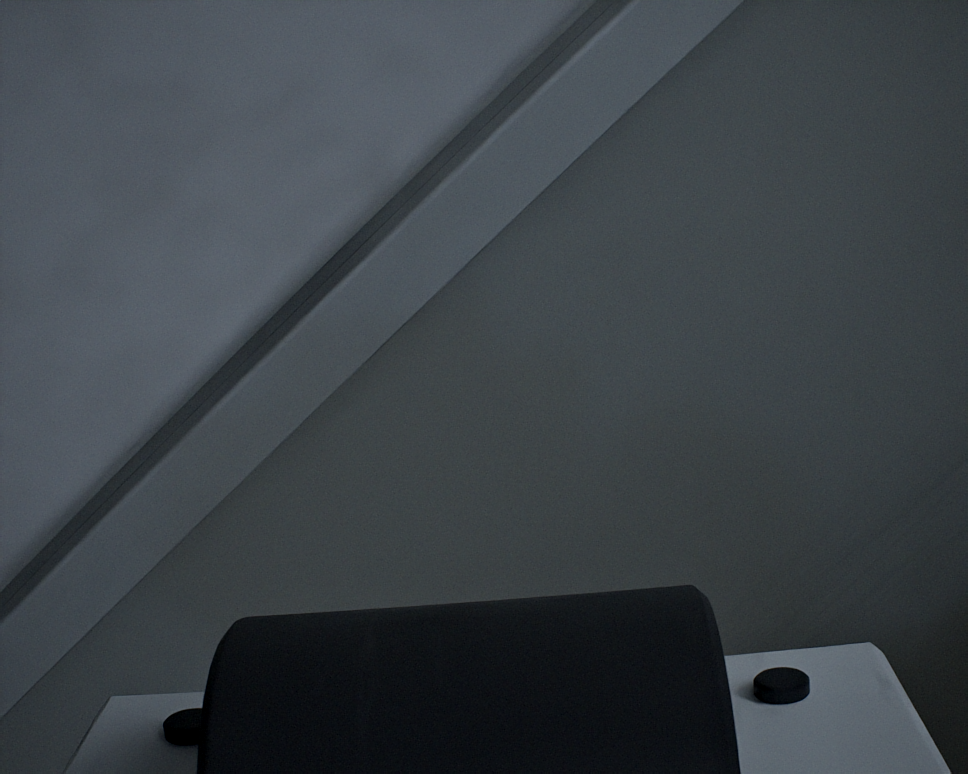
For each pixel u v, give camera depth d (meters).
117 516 0.354
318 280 0.347
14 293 0.051
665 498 0.445
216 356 0.057
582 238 0.374
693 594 0.135
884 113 0.388
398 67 0.052
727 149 0.375
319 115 0.052
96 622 0.371
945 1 0.373
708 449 0.440
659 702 0.122
